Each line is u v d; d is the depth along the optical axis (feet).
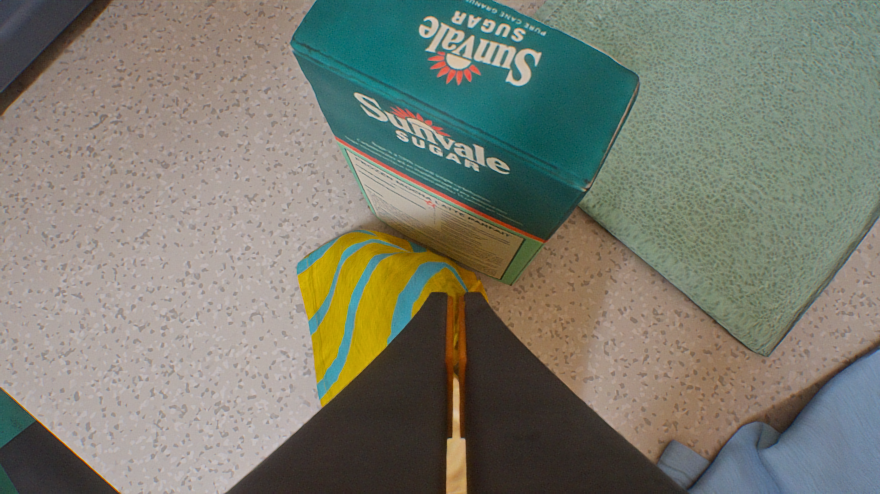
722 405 1.001
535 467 0.225
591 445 0.238
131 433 0.993
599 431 0.246
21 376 1.013
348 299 0.772
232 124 1.112
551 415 0.258
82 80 1.132
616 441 0.241
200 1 1.168
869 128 1.039
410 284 0.528
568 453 0.233
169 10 1.164
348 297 0.772
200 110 1.118
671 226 0.990
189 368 1.016
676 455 0.950
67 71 1.136
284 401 1.004
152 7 1.165
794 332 1.027
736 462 0.953
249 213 1.075
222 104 1.120
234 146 1.102
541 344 1.023
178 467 0.981
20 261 1.056
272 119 1.114
